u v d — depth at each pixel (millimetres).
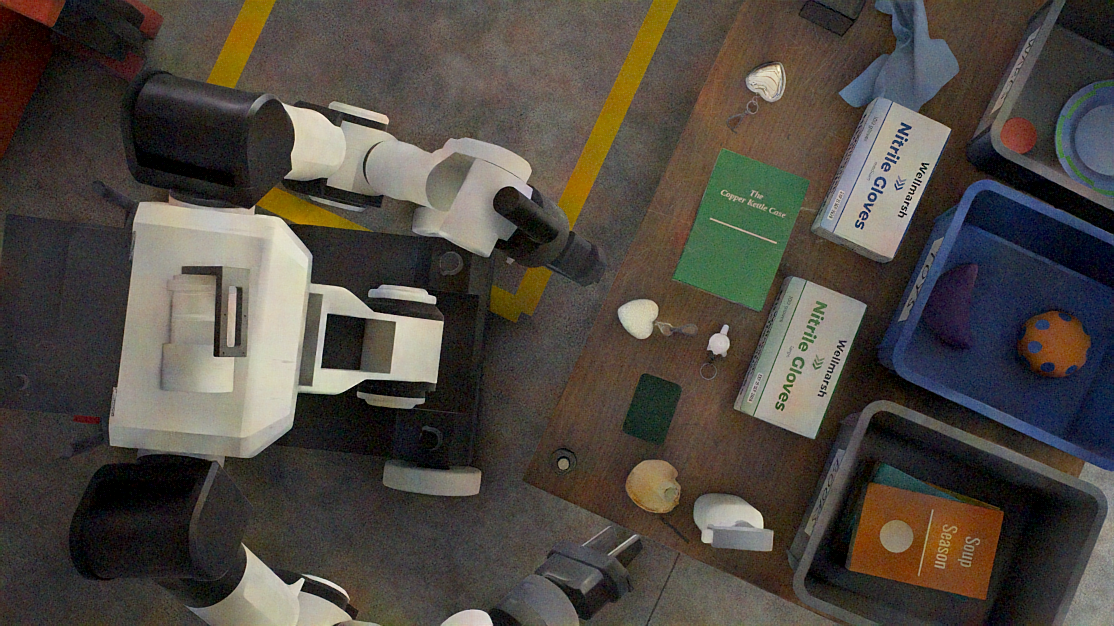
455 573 2449
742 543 1442
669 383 1673
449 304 2273
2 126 2372
